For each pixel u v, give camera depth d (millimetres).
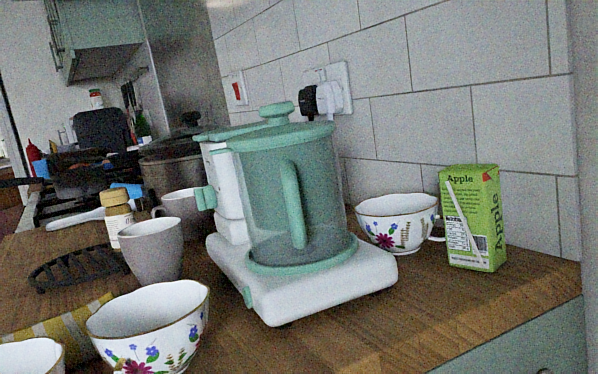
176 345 380
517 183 533
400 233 555
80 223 1130
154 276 595
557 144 480
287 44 936
